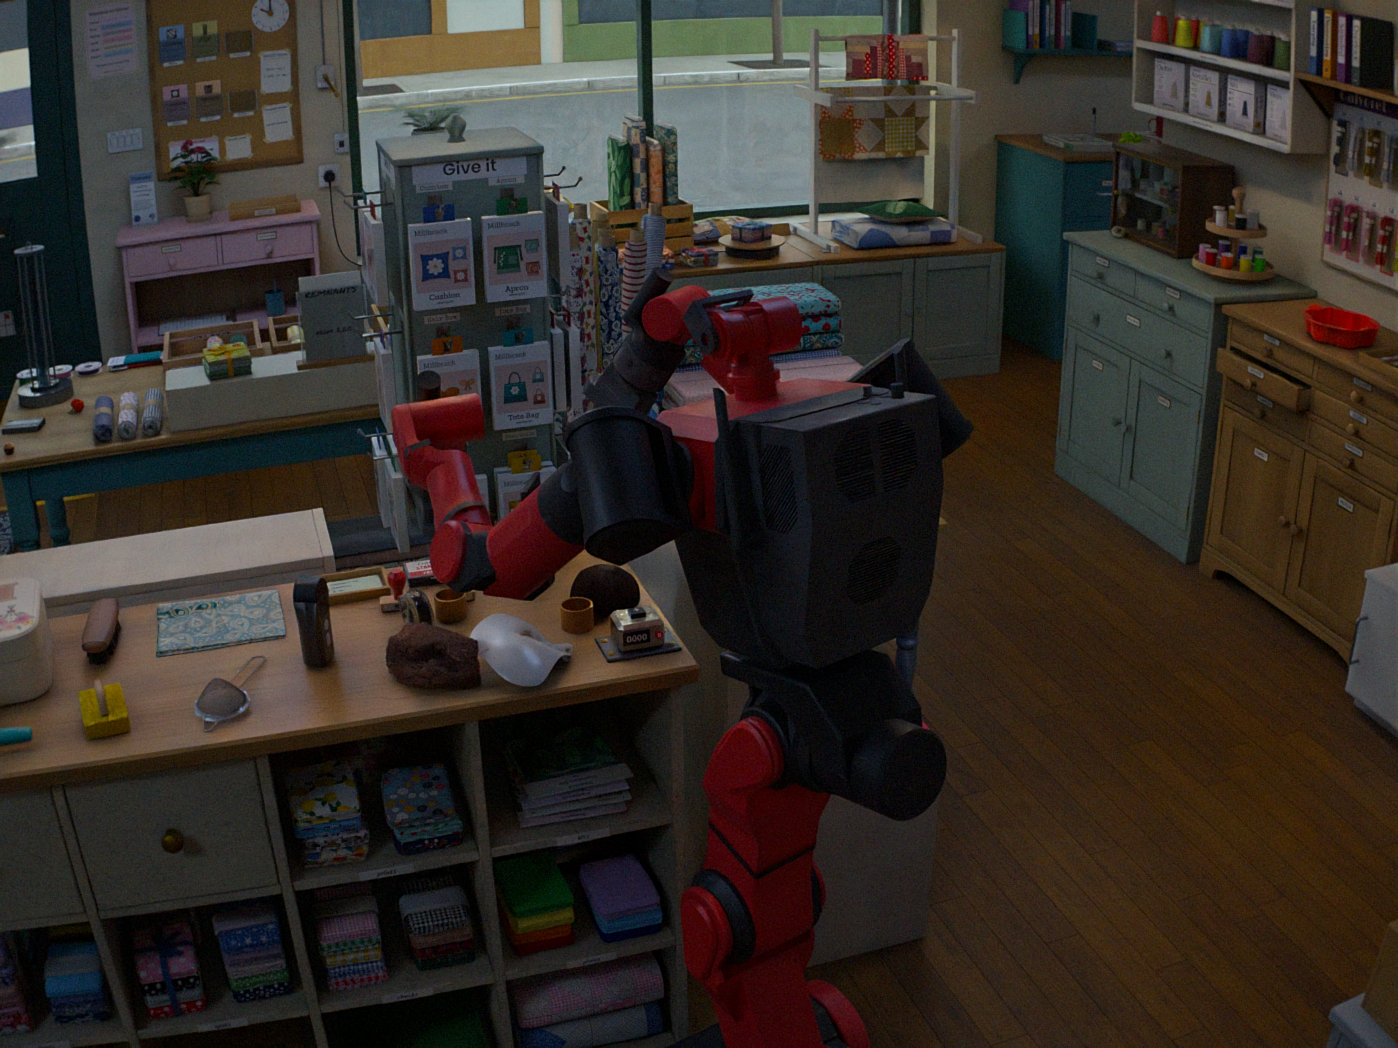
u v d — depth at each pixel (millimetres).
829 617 1648
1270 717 3627
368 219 2749
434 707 2063
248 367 3473
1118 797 3334
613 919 2370
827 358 3705
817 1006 2425
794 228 6210
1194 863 3080
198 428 3443
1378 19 3589
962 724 3658
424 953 2299
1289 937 2814
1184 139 4756
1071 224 6183
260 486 5173
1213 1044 2544
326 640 2163
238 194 5585
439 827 2190
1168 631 4080
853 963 2837
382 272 2752
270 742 1992
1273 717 3626
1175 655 3950
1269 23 4165
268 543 2535
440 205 2684
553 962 2347
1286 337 3837
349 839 2162
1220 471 4267
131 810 1993
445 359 2794
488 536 1761
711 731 2632
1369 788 3295
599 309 3573
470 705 2074
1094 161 6099
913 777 1689
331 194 5671
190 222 5386
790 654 1697
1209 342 4190
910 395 1665
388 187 2824
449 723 2072
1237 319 4068
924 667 3929
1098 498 4931
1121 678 3845
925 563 1712
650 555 2861
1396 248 3764
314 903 2275
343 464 5354
